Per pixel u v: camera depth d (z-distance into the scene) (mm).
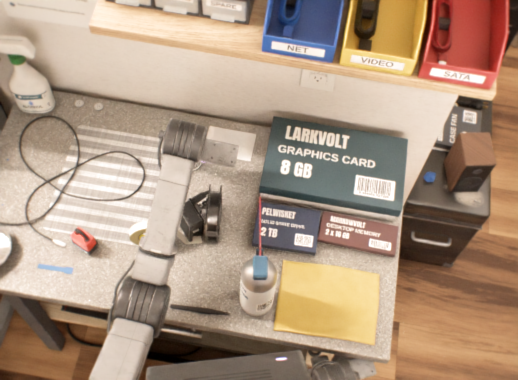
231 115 1585
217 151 1336
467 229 1978
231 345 1857
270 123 1586
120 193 1471
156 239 1224
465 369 2078
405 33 1060
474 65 1036
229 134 1554
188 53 1413
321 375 1255
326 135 1489
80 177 1484
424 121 1478
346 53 1005
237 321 1353
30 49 1390
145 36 1043
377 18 1062
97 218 1441
